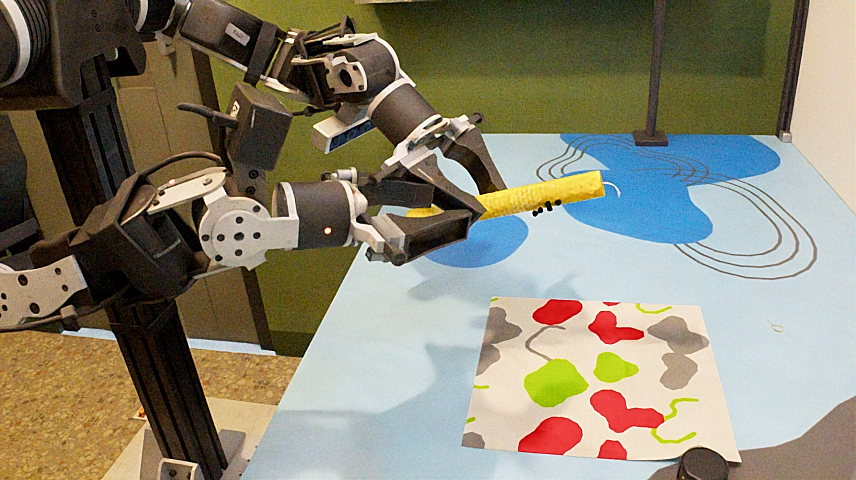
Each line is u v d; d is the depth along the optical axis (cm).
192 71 161.4
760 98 134.5
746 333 67.1
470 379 64.3
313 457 56.4
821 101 100.5
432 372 65.7
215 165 173.7
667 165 108.4
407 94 63.6
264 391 184.8
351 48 64.1
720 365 63.0
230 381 189.6
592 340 68.2
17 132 182.0
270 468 55.5
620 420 57.6
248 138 45.0
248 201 47.6
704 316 70.4
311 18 145.9
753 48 129.9
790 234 84.9
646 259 82.0
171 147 173.7
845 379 59.3
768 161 107.3
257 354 200.5
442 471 54.1
